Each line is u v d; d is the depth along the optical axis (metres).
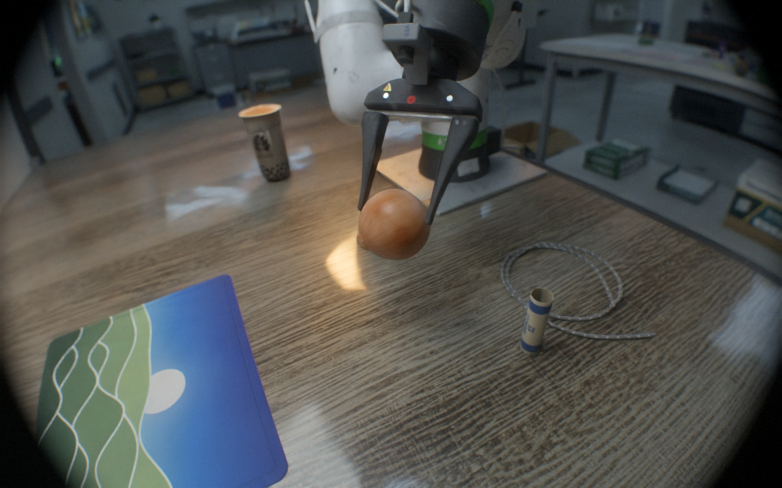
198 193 0.812
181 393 0.378
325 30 0.607
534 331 0.366
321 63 6.405
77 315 0.495
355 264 0.546
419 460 0.307
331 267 0.545
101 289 0.544
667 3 5.437
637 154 1.899
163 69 5.757
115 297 0.525
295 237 0.623
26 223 0.787
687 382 0.333
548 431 0.316
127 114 4.856
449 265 0.526
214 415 0.355
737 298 0.412
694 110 3.047
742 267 0.457
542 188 0.693
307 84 4.771
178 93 5.787
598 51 1.513
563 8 4.600
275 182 0.822
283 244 0.608
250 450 0.322
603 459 0.287
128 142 1.263
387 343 0.419
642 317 0.411
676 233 0.538
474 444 0.314
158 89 5.592
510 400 0.346
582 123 3.288
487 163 0.740
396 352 0.407
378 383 0.376
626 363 0.363
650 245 0.521
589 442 0.301
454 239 0.578
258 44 3.994
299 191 0.772
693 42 2.956
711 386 0.323
